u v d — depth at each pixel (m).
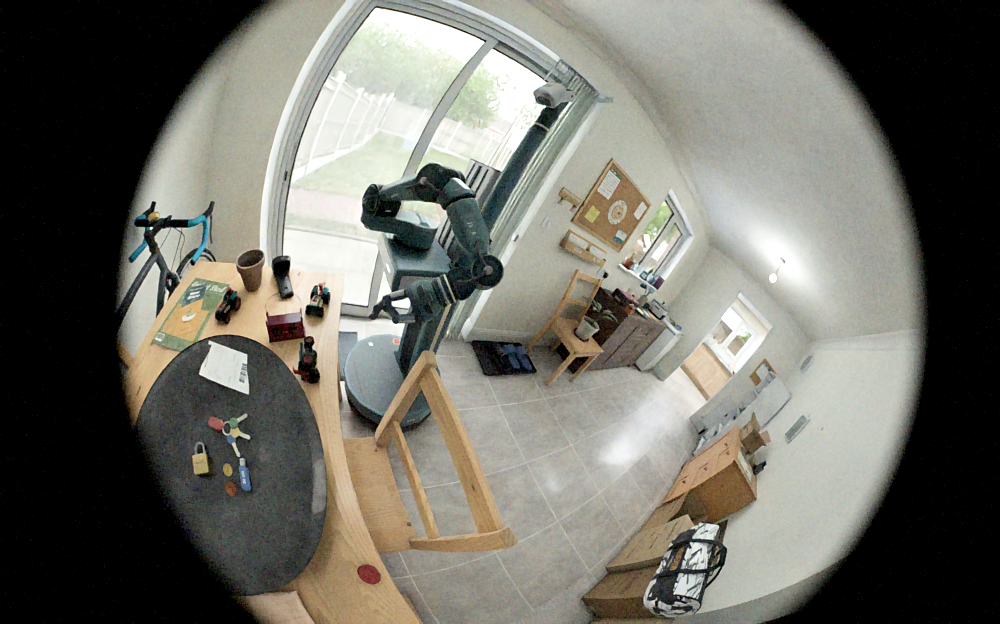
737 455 0.938
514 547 0.742
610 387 2.427
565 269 1.815
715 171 1.164
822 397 0.569
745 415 1.670
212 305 0.184
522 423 1.486
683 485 1.260
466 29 0.464
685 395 3.524
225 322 0.208
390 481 0.484
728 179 1.096
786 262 1.101
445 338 1.758
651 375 3.345
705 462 1.327
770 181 0.648
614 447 1.680
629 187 1.477
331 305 0.521
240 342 0.204
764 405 1.483
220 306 0.193
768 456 0.889
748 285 2.362
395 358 1.084
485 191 0.604
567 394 1.974
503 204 0.571
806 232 0.585
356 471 0.442
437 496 0.828
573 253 1.733
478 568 0.576
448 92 0.745
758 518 0.410
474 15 0.388
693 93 0.576
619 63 0.694
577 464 1.386
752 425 1.175
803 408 0.804
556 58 0.682
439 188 0.390
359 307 1.359
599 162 1.256
